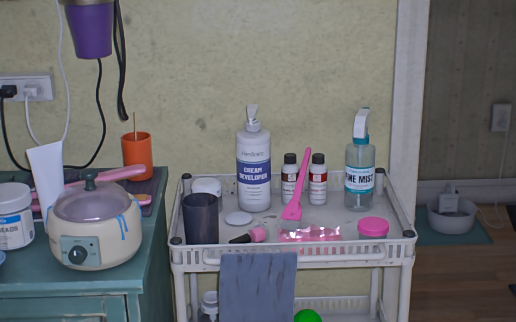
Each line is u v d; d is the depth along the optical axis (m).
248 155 1.412
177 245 1.249
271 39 1.441
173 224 1.321
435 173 3.123
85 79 1.463
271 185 1.565
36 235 1.252
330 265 1.266
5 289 1.109
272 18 1.425
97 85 1.440
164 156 1.532
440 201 3.005
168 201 1.574
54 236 1.123
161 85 1.472
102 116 1.460
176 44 1.440
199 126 1.508
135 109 1.490
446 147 3.077
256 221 1.425
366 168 1.416
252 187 1.437
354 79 1.477
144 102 1.485
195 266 1.260
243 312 1.232
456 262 2.730
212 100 1.487
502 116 2.998
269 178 1.450
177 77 1.466
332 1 1.415
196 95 1.482
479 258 2.753
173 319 1.654
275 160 1.542
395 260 1.266
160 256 1.445
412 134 1.514
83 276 1.125
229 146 1.527
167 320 1.534
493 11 2.856
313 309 1.661
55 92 1.463
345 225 1.402
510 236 2.905
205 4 1.411
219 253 1.313
